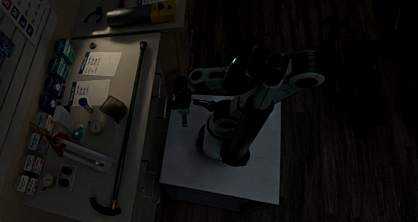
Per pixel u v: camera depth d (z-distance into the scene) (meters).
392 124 1.304
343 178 1.322
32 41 1.075
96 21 1.347
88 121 1.131
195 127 1.080
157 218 1.669
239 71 0.402
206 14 2.118
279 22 1.822
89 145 1.097
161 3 1.138
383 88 1.385
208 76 0.615
